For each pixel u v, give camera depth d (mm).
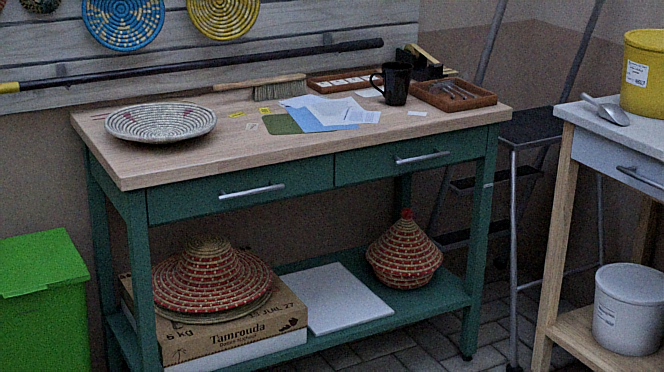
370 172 2183
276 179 2050
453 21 2731
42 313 2051
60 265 2100
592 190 2802
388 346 2725
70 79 2123
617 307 2306
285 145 2017
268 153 1983
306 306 2276
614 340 2352
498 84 2923
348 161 2136
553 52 2844
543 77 2910
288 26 2426
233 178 1990
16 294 1971
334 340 2340
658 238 2587
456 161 2315
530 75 2967
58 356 2121
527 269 3180
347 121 2180
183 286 2243
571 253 2949
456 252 3126
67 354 2131
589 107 2229
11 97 2121
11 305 2003
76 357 2147
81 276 2056
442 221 3031
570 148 2249
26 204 2262
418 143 2226
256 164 1978
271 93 2334
